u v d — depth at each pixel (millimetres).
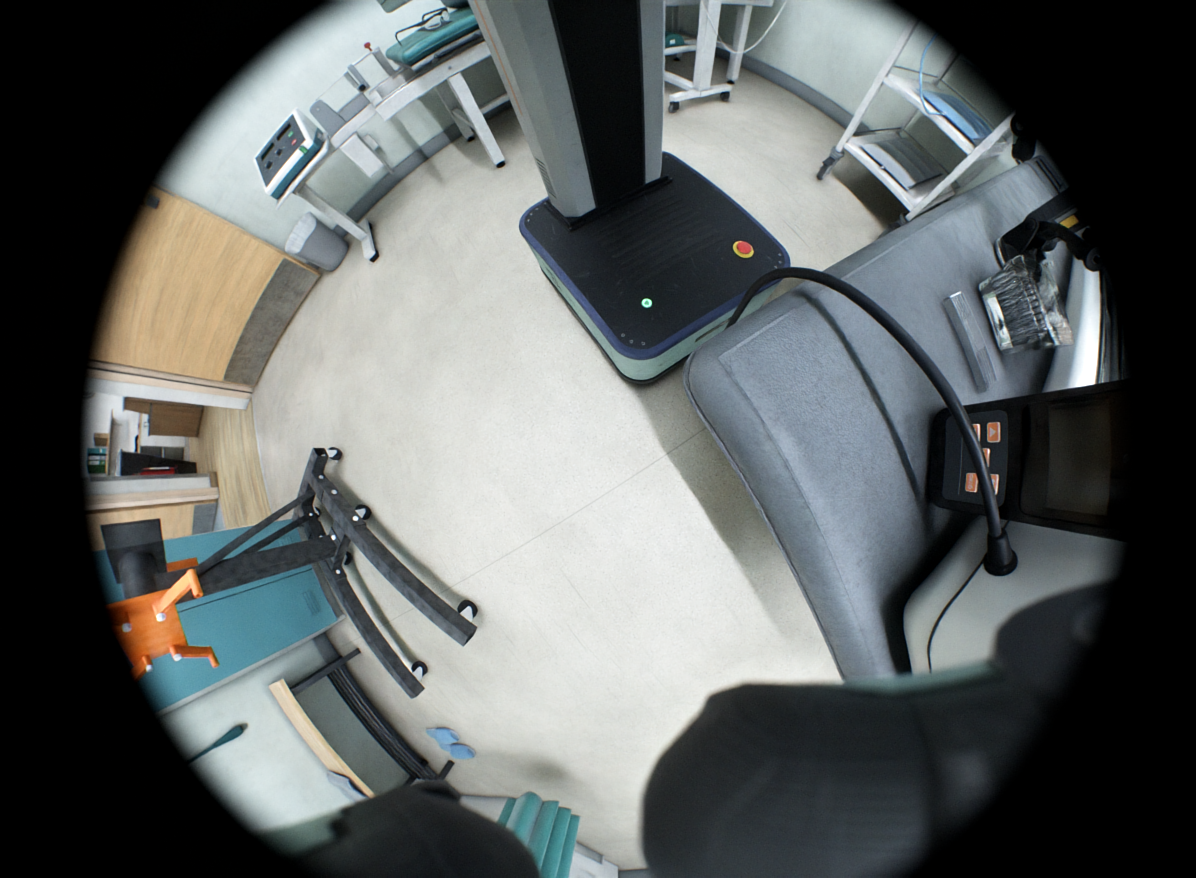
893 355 112
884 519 111
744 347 126
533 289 793
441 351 830
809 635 660
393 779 637
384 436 856
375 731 734
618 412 752
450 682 811
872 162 457
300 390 962
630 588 737
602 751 730
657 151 394
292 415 969
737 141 715
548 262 516
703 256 475
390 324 871
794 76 571
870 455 114
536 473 776
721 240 470
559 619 760
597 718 737
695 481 723
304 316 990
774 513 138
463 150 881
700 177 477
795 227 690
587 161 361
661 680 716
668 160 488
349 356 903
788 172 689
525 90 201
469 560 800
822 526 119
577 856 616
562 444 769
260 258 608
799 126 673
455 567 807
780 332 122
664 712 710
